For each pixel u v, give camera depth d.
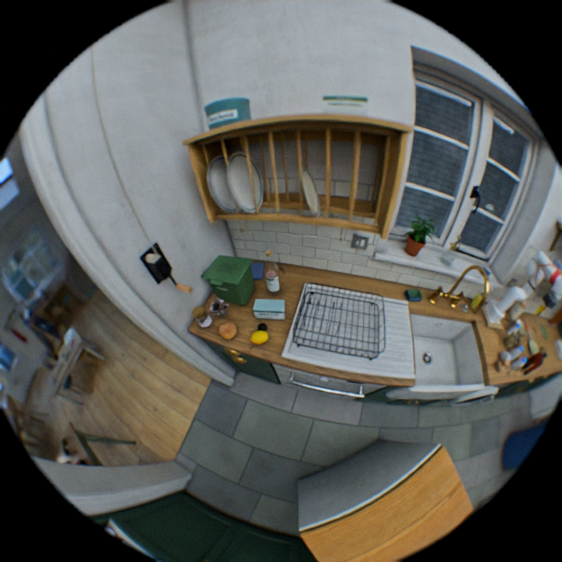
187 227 0.725
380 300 0.830
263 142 0.609
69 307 2.066
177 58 0.235
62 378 0.800
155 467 0.600
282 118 0.338
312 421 1.134
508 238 0.453
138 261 0.515
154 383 1.383
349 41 0.172
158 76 0.243
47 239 1.376
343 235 0.834
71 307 2.118
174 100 0.377
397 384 0.541
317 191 0.668
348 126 0.332
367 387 0.736
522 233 0.323
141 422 1.058
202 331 0.814
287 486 0.741
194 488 0.674
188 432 1.068
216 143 0.570
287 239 0.969
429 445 0.412
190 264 0.797
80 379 1.205
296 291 0.946
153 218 0.537
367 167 0.560
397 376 0.547
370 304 0.824
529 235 0.267
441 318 0.737
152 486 0.388
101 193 0.309
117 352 1.617
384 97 0.319
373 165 0.544
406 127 0.247
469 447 0.484
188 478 0.711
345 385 0.791
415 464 0.347
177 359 1.594
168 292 0.686
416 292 0.809
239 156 0.569
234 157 0.541
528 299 0.422
